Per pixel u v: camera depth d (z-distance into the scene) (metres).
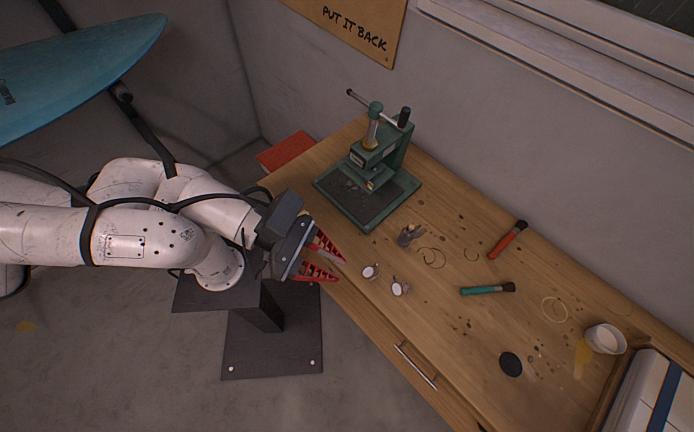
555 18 0.633
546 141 0.717
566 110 0.646
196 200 0.400
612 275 0.798
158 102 1.546
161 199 0.500
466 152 0.916
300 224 0.467
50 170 1.397
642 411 0.590
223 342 1.504
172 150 1.796
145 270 1.681
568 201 0.766
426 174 0.996
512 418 0.643
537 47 0.607
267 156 1.476
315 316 1.578
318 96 1.350
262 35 1.395
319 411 1.369
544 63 0.609
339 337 1.542
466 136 0.881
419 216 0.907
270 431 1.322
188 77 1.571
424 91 0.896
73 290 1.605
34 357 1.430
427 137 1.000
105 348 1.465
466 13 0.670
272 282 1.665
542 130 0.709
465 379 0.679
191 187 0.418
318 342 1.512
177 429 1.310
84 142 1.421
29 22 1.043
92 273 1.658
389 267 0.814
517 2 0.665
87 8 1.124
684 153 0.546
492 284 0.802
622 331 0.752
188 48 1.475
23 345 1.455
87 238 0.335
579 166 0.695
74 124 1.343
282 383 1.421
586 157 0.672
